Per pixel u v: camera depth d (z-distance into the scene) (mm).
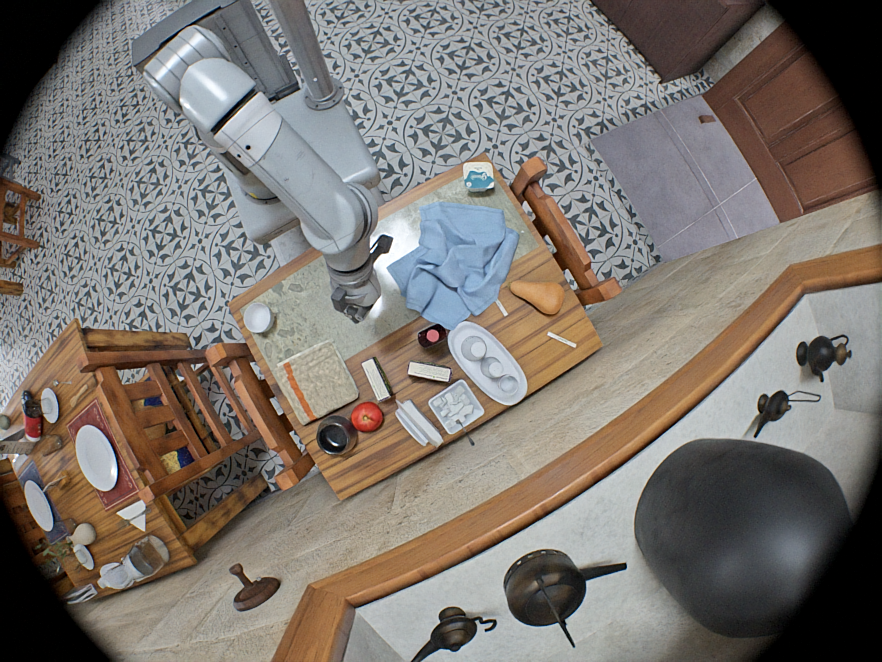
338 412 905
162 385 1053
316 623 375
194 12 455
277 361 905
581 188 1714
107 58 1706
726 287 759
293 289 911
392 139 1706
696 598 251
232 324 1666
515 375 909
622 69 1747
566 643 419
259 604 525
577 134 1724
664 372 601
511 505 458
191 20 454
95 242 1665
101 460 881
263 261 1678
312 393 873
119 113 1692
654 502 380
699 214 1636
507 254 892
